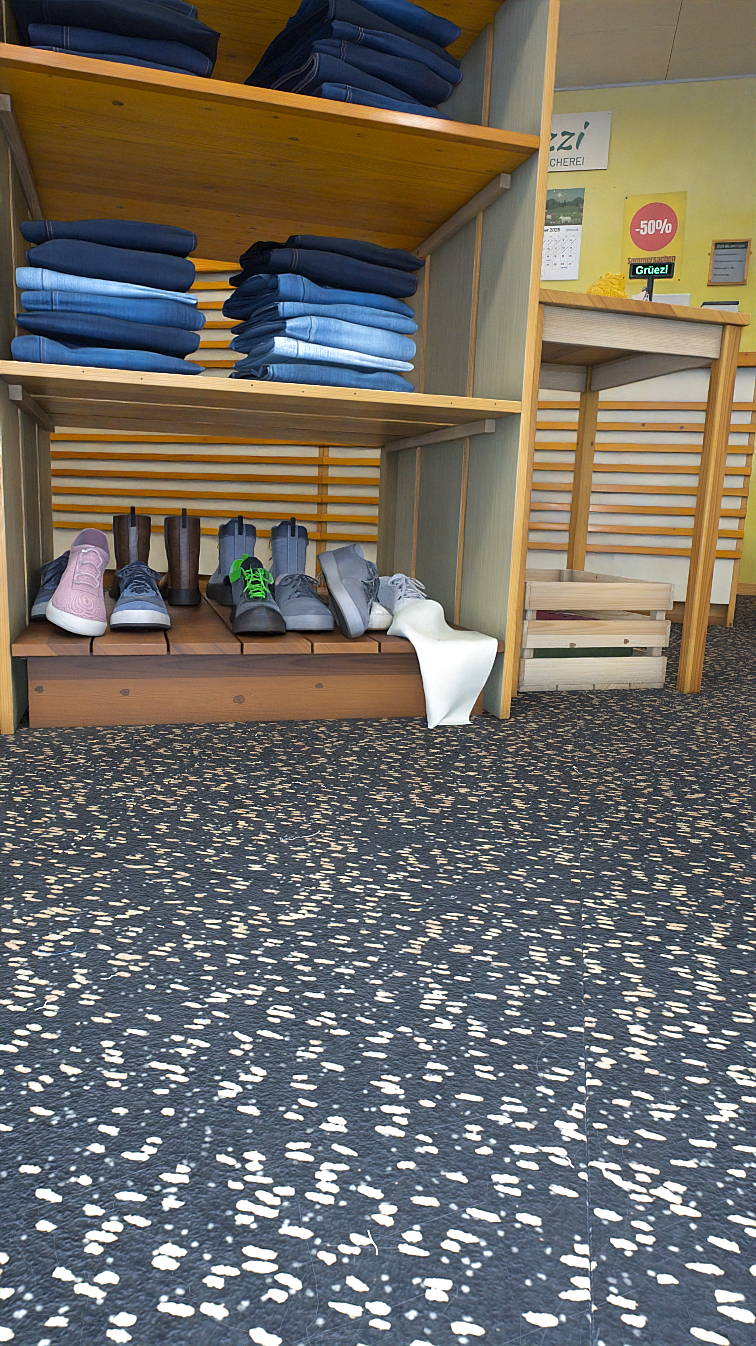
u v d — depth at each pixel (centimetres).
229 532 176.1
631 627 173.8
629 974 64.6
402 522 195.6
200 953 65.3
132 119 123.9
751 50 379.4
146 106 119.7
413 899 75.8
